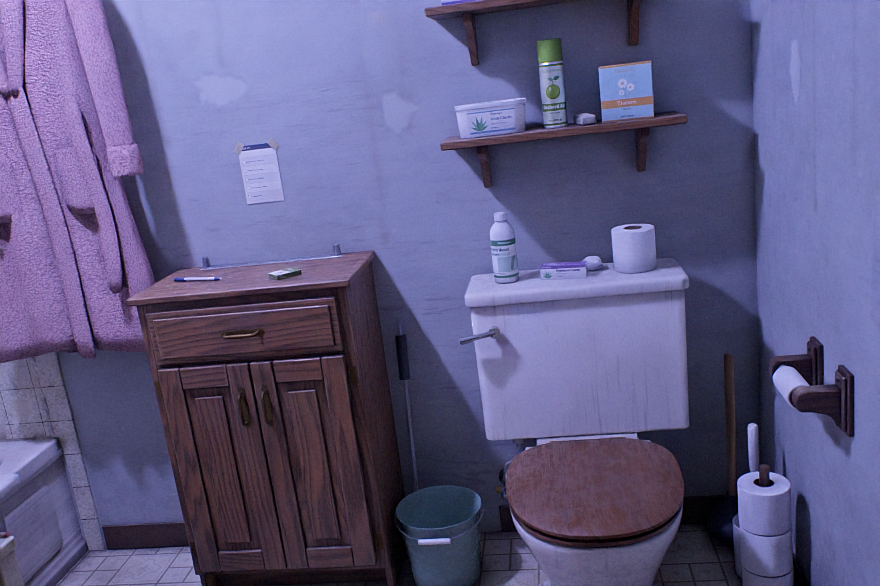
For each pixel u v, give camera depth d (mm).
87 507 2523
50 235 2154
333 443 2026
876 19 1234
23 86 2072
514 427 2051
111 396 2421
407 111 2101
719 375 2187
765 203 1962
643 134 1913
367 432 2020
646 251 1955
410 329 2256
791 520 1976
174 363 2018
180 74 2146
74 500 2532
